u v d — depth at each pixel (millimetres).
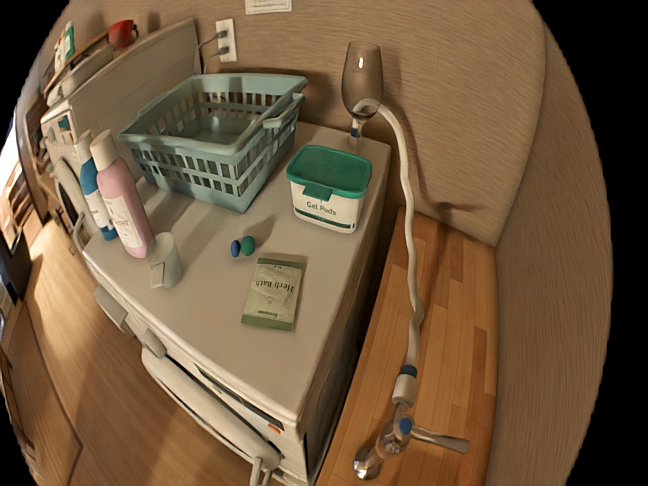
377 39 516
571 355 204
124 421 1170
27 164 1733
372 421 452
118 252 470
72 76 362
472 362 490
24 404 1020
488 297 575
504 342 476
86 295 1657
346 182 419
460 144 566
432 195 695
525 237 458
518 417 321
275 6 556
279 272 413
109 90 474
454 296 585
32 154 1516
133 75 528
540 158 388
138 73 541
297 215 487
